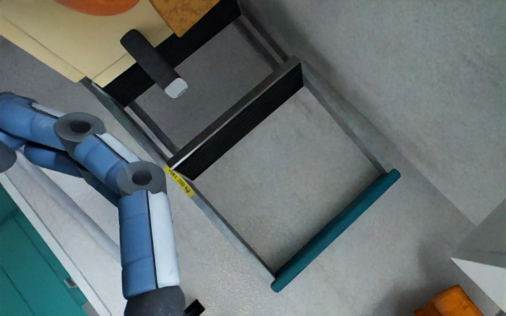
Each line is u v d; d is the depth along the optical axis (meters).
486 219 0.317
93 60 0.299
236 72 0.717
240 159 0.675
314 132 0.682
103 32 0.284
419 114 0.508
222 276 0.628
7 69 0.736
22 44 0.257
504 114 0.371
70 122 0.100
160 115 0.702
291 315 0.610
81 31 0.270
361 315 0.605
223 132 0.536
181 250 0.641
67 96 0.718
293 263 0.574
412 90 0.477
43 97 0.719
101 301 0.624
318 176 0.663
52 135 0.098
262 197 0.658
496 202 0.514
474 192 0.545
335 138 0.678
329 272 0.623
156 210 0.096
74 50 0.279
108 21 0.280
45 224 0.661
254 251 0.600
